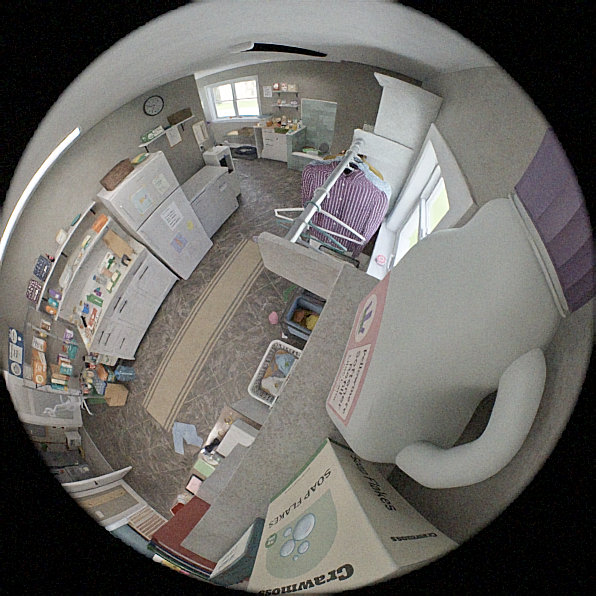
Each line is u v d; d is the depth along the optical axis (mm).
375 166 949
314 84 2015
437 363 65
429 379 68
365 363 127
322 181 987
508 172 102
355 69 1166
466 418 67
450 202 295
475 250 57
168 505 958
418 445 67
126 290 1586
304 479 129
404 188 919
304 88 2156
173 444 1528
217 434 1087
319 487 98
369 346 134
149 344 2076
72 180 648
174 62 279
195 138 1922
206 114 3254
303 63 1612
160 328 2176
